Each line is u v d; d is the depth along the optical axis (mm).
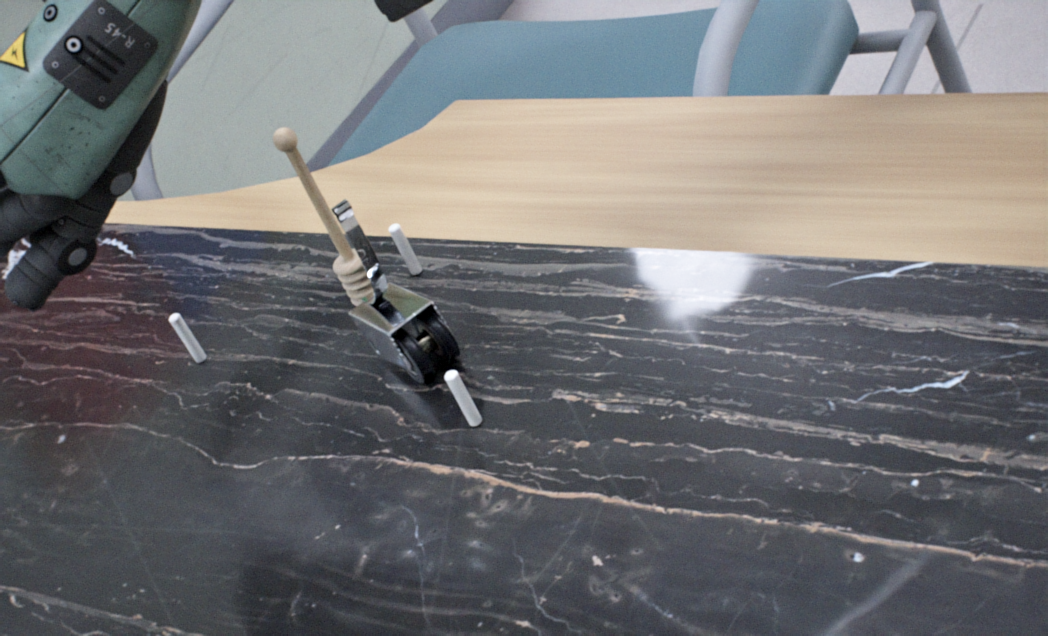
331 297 920
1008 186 783
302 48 2448
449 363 835
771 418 721
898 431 688
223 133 2331
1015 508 636
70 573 817
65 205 753
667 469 721
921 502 655
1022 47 2210
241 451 842
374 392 839
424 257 916
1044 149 794
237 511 807
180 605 769
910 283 755
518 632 680
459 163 980
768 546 667
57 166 737
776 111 901
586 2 2753
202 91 2295
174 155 2261
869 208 808
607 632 663
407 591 722
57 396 945
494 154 973
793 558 657
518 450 766
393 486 779
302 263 958
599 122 958
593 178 916
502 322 845
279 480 813
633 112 953
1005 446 661
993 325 715
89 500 858
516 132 983
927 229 780
